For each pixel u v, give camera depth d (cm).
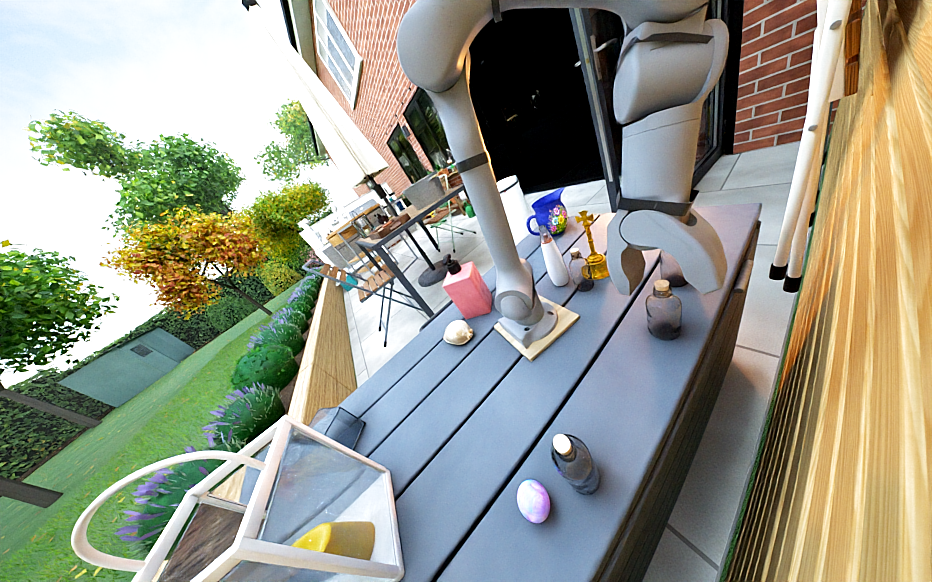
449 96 25.4
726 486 47.1
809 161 35.4
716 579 39.3
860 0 25.9
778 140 130.5
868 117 35.9
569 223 72.7
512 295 35.4
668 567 42.8
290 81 150.6
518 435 30.1
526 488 22.6
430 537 25.5
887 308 14.5
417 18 19.1
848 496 12.5
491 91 782.4
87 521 14.8
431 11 18.5
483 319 54.9
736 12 114.9
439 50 20.2
